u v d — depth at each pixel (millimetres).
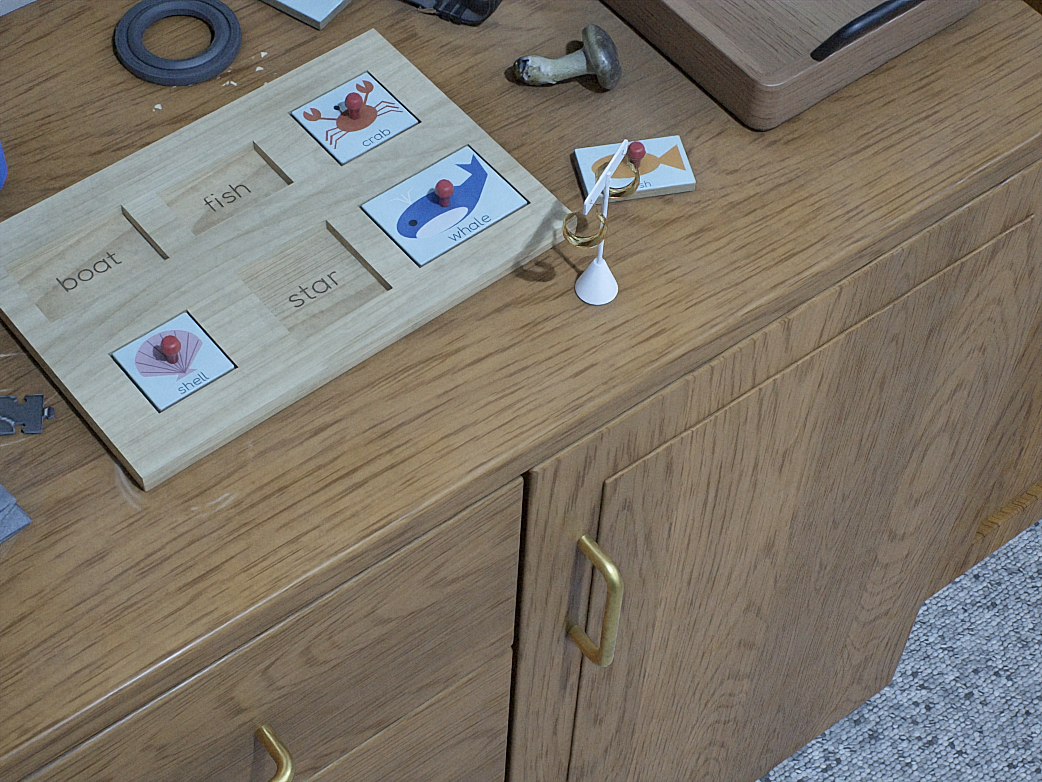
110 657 892
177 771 970
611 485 1056
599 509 1074
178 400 962
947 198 1083
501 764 1248
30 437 962
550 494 1022
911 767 1751
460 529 984
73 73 1110
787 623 1409
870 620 1535
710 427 1086
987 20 1160
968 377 1295
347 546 931
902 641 1644
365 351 991
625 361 1002
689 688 1371
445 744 1166
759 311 1030
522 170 1059
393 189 1047
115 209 1036
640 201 1066
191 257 1016
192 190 1053
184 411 958
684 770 1496
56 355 976
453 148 1067
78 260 1021
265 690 970
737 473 1157
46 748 875
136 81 1108
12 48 1120
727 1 1148
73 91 1101
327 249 1031
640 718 1349
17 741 866
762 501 1213
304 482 952
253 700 970
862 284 1090
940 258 1134
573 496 1042
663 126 1100
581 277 1023
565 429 982
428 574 996
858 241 1055
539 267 1037
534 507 1021
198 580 917
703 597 1264
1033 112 1116
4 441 960
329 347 984
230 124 1073
